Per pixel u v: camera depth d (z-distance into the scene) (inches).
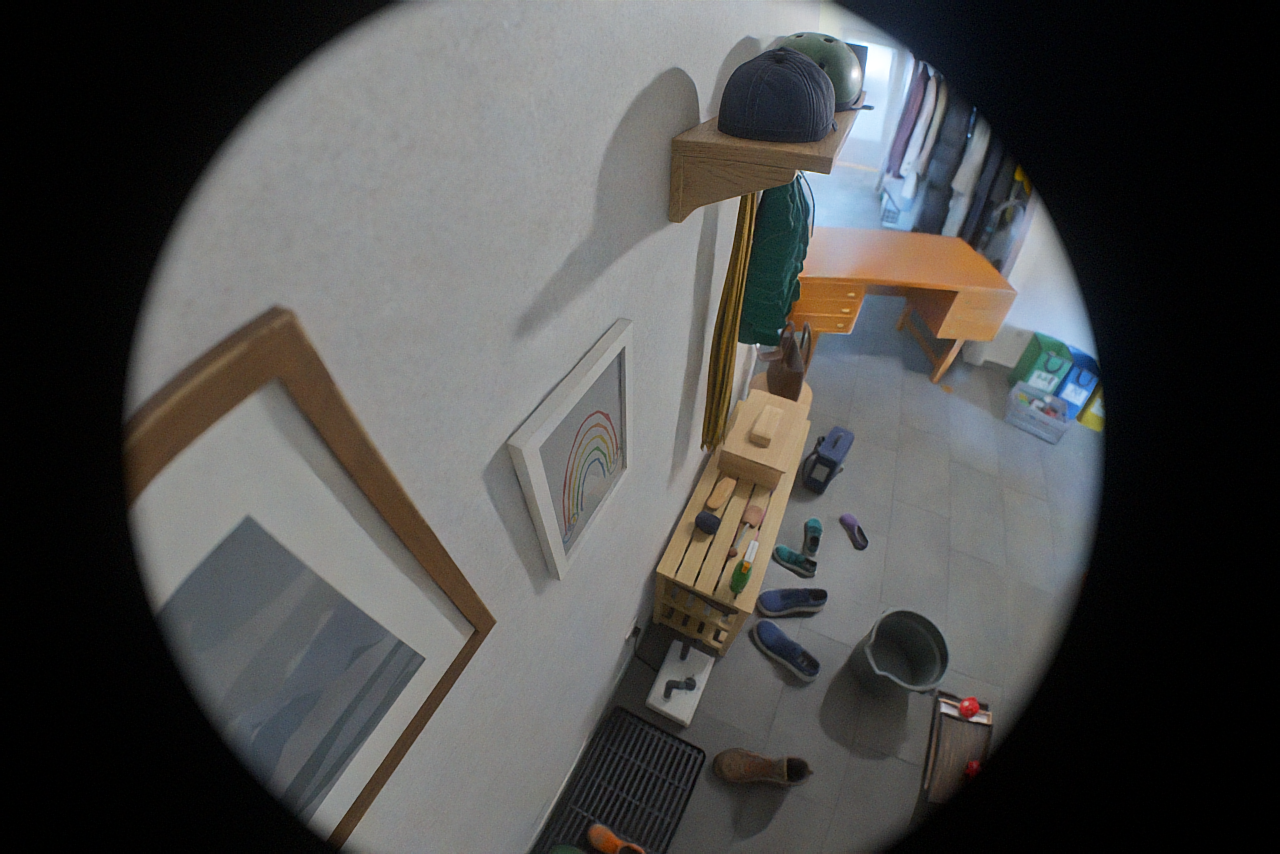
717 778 53.61
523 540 20.17
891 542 75.91
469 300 12.16
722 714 59.15
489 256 12.26
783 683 61.42
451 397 12.82
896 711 57.05
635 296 22.59
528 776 35.47
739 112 19.07
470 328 12.58
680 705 57.73
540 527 20.27
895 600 68.55
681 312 30.84
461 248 11.22
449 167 9.91
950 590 68.71
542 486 18.34
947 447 90.37
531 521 20.28
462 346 12.53
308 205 7.36
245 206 6.33
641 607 58.80
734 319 35.97
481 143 10.47
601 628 41.02
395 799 16.65
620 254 19.51
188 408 5.97
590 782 52.95
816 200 197.73
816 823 48.59
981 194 107.24
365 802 13.51
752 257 42.92
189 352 6.32
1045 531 74.14
